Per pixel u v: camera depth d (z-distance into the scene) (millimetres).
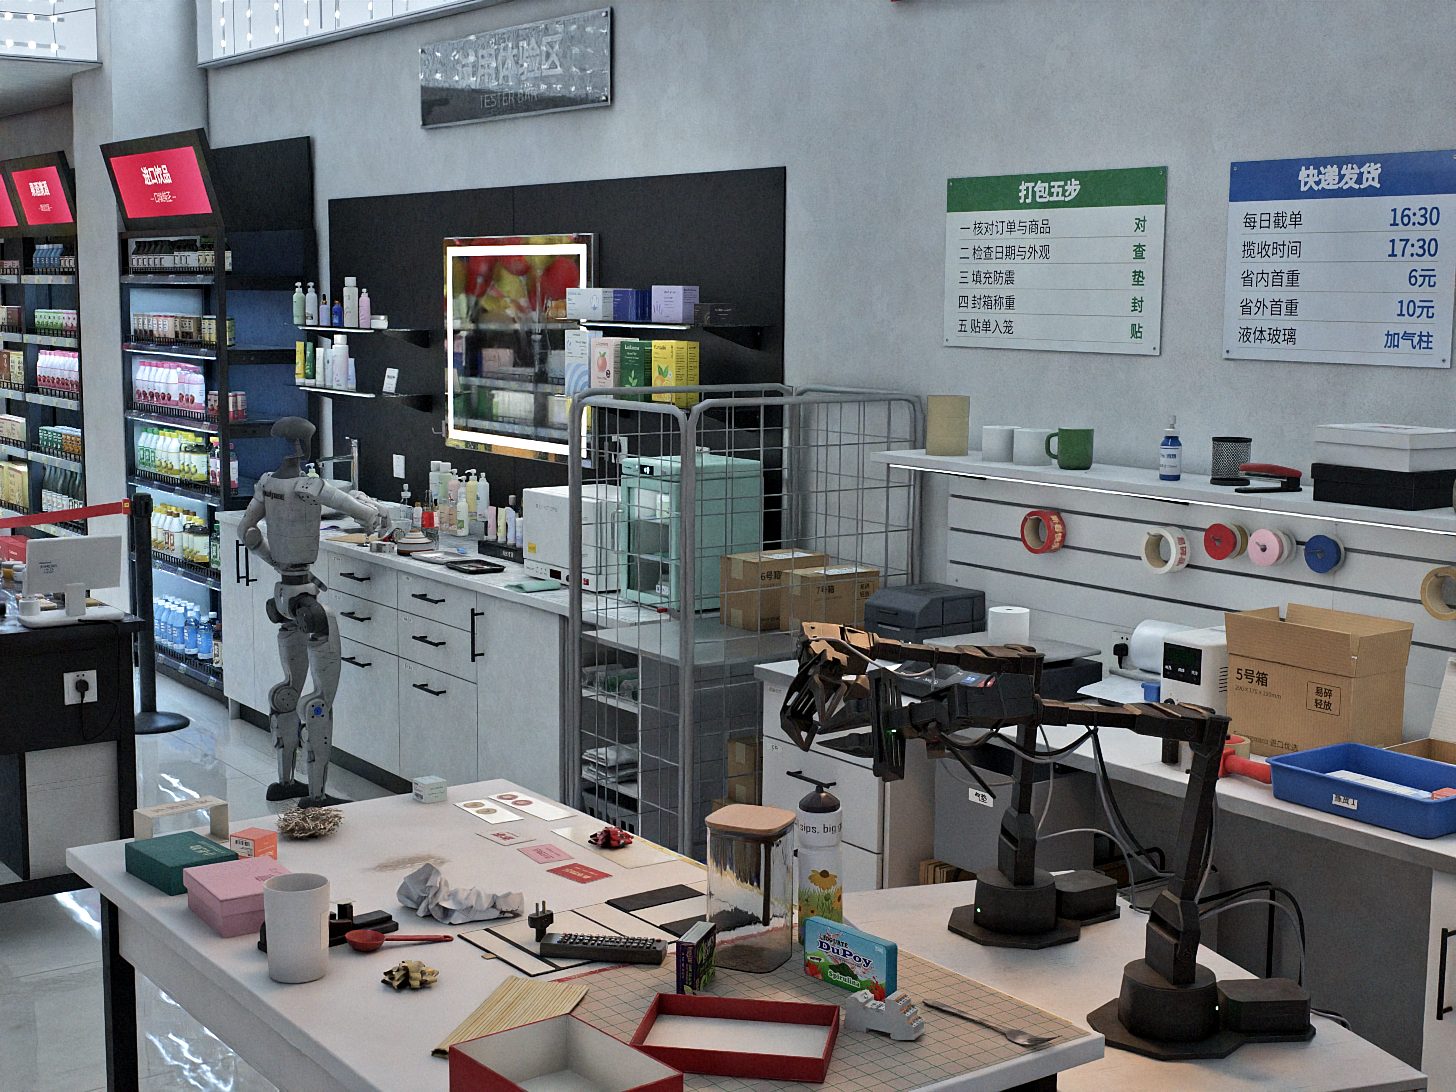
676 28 5791
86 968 4981
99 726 5225
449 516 6787
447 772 6253
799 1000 2461
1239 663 3808
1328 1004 4104
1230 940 4308
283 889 2558
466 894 2768
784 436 5501
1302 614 3898
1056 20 4539
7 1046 4470
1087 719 2536
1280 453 4105
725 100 5617
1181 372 4308
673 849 5329
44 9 8537
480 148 6808
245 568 7413
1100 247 4470
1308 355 4023
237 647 7654
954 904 3173
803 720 2862
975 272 4813
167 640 8617
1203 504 4256
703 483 5392
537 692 5741
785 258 5440
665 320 5592
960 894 3226
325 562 6912
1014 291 4707
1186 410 4304
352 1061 2258
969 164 4811
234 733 7586
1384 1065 2529
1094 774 3892
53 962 5023
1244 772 3562
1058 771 3866
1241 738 3700
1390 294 3853
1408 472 3596
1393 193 3832
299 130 8035
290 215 8091
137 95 8632
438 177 7076
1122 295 4426
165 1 8659
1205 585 4267
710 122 5684
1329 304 3972
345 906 2677
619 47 6047
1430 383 3800
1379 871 3976
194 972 2806
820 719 2769
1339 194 3934
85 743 5207
